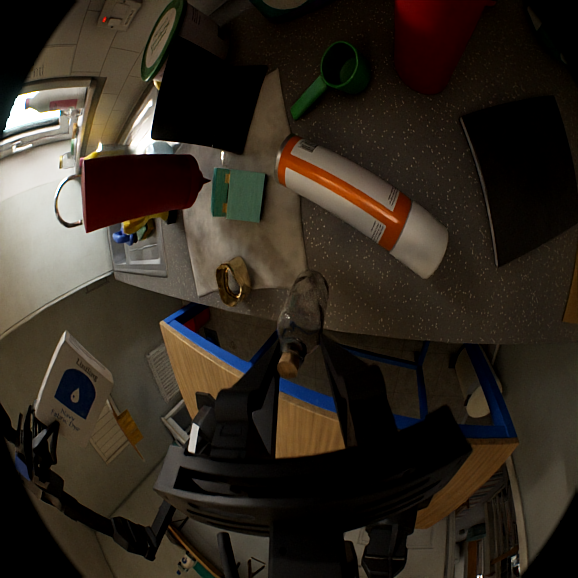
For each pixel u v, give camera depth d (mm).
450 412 63
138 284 628
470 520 1257
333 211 209
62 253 485
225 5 191
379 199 175
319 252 278
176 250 427
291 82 218
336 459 63
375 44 155
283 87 224
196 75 191
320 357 1466
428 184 192
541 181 95
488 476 193
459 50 69
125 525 157
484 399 638
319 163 189
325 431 324
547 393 266
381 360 1116
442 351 1052
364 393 81
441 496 260
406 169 199
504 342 182
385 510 53
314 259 284
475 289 194
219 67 215
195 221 367
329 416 313
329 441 329
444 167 176
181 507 53
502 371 668
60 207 432
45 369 444
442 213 194
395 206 172
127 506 788
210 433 426
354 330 289
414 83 146
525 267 145
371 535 249
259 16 188
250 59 224
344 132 216
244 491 66
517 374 519
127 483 935
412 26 74
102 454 781
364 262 256
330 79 178
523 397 427
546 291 126
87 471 568
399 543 206
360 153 217
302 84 214
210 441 414
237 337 1809
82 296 845
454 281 207
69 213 500
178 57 148
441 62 92
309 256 286
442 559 428
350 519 53
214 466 64
